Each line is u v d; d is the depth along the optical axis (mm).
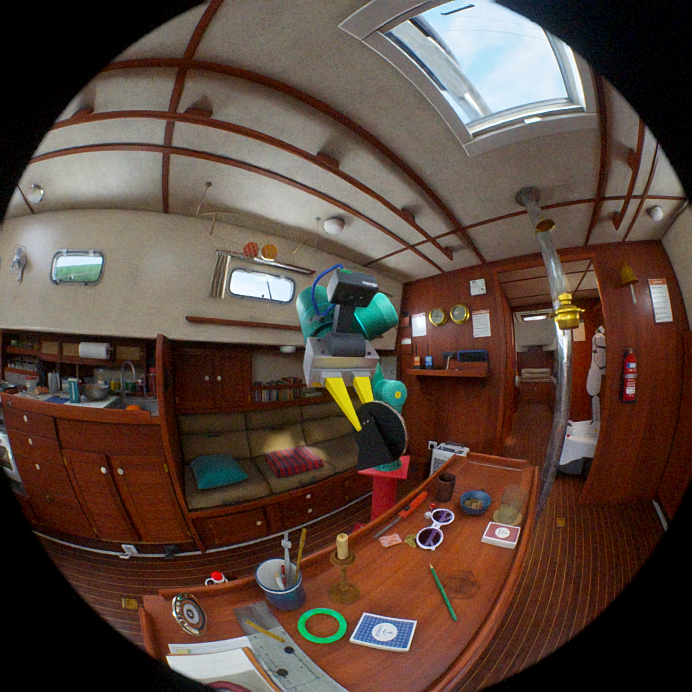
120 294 626
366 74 246
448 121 358
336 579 236
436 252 1369
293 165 631
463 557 248
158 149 319
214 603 108
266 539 884
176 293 856
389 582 222
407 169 647
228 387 1354
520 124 254
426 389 1831
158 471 598
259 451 1380
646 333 361
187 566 445
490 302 1407
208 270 955
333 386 291
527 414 3007
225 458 1032
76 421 325
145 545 381
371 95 324
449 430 1612
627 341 513
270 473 1151
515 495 401
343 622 126
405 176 696
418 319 1935
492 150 439
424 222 1027
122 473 449
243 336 1157
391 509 447
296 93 301
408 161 607
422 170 645
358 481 1442
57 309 311
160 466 608
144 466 552
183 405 1110
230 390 1362
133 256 638
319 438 1749
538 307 2292
